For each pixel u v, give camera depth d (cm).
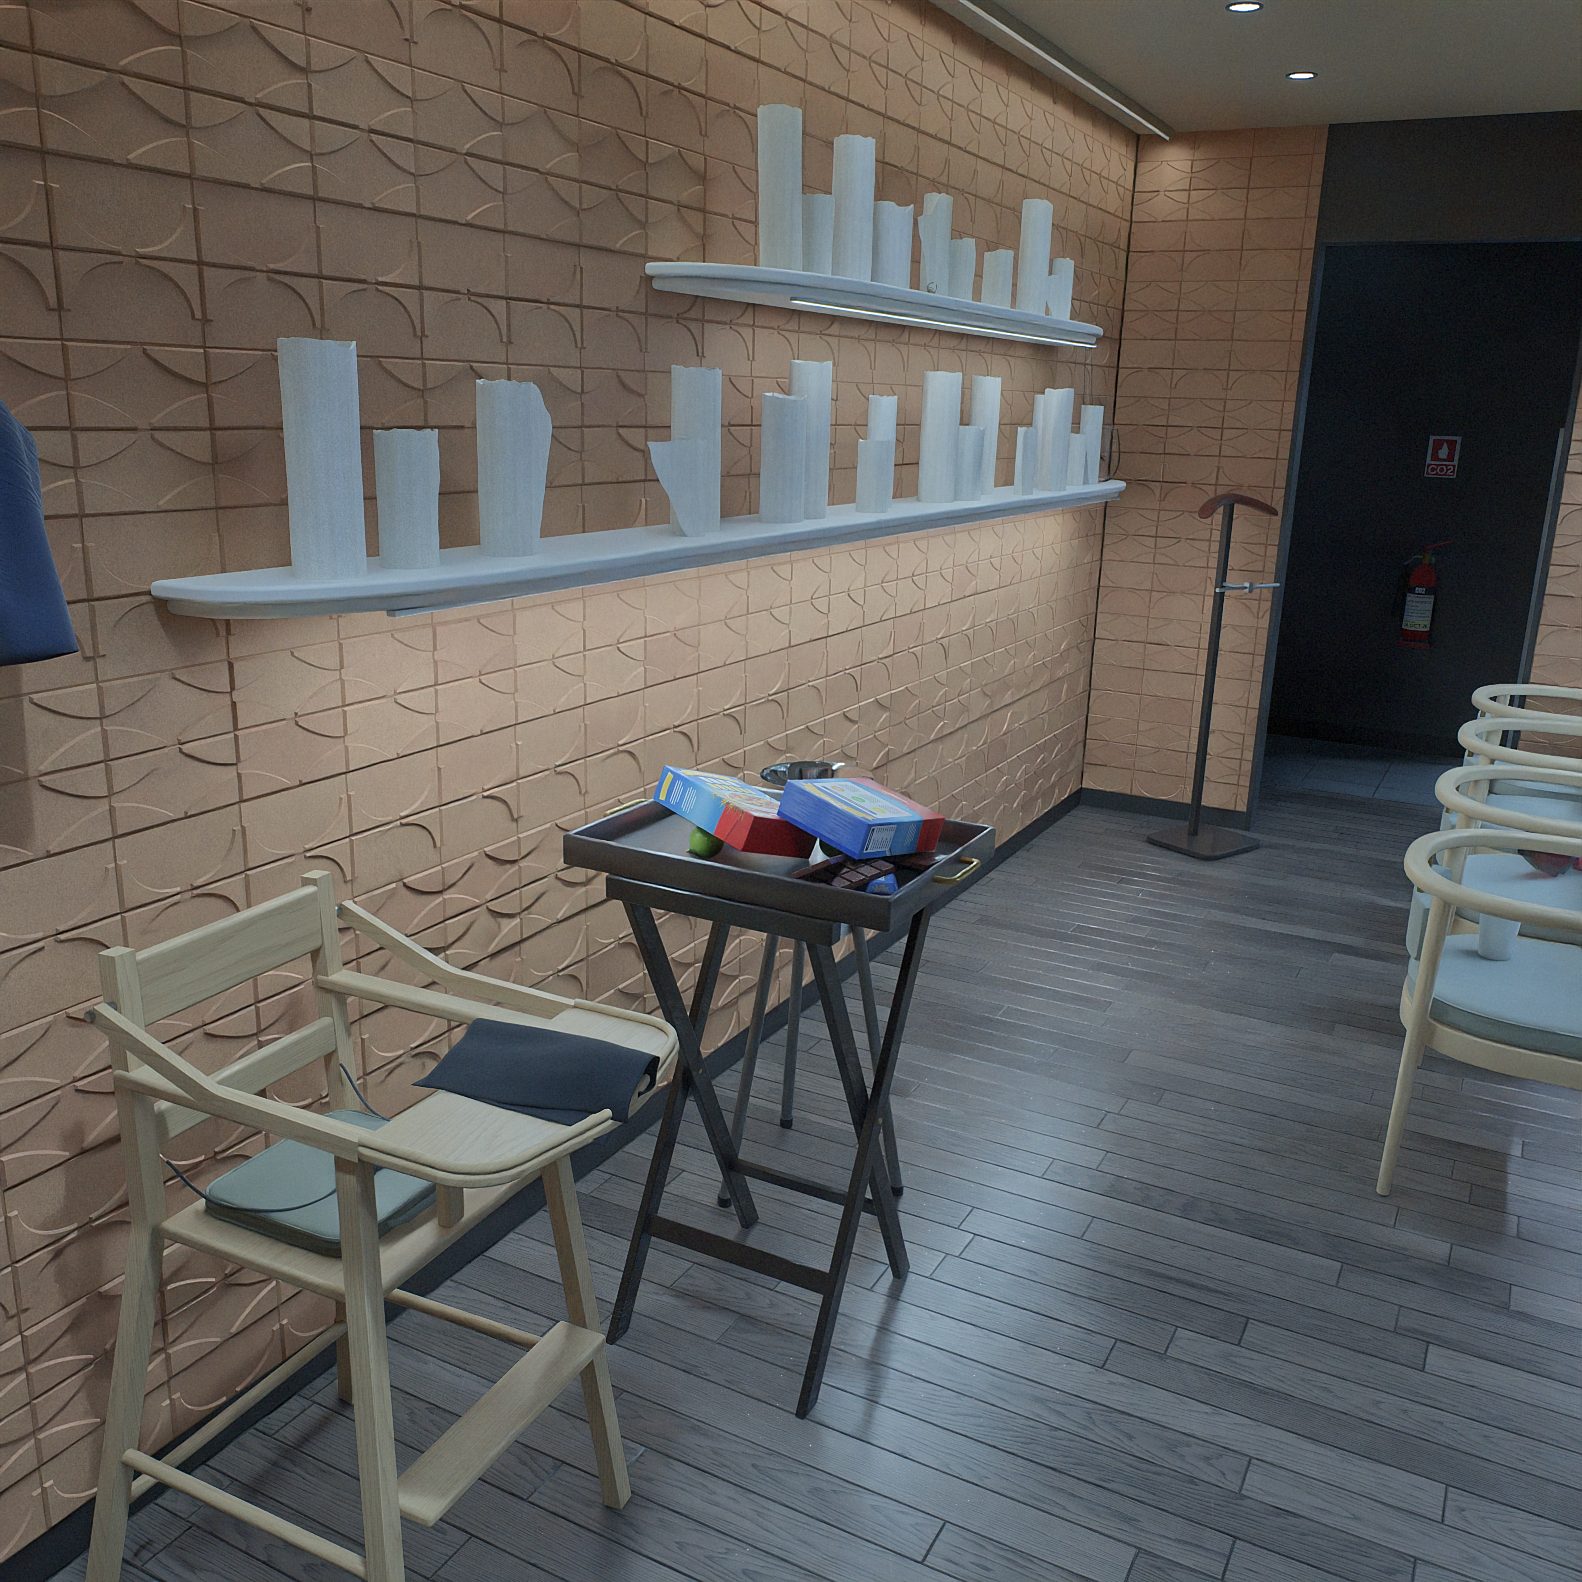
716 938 250.5
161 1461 188.3
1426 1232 281.0
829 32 308.5
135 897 185.7
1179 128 495.3
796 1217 279.6
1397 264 639.6
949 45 362.0
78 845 177.2
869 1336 244.7
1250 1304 256.6
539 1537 199.7
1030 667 493.7
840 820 213.5
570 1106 156.7
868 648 374.9
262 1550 196.0
